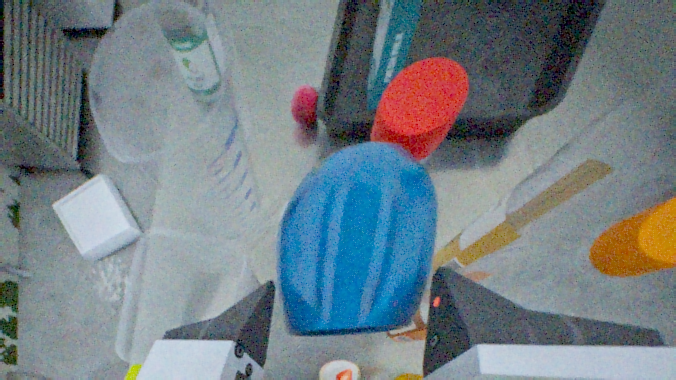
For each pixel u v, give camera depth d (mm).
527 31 270
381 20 243
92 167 1195
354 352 385
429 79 87
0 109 841
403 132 92
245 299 101
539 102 269
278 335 404
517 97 283
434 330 85
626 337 51
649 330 51
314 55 315
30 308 1458
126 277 1287
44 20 854
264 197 363
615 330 52
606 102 272
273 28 317
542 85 270
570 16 255
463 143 304
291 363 410
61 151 1024
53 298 1409
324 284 92
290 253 99
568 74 247
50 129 970
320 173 86
